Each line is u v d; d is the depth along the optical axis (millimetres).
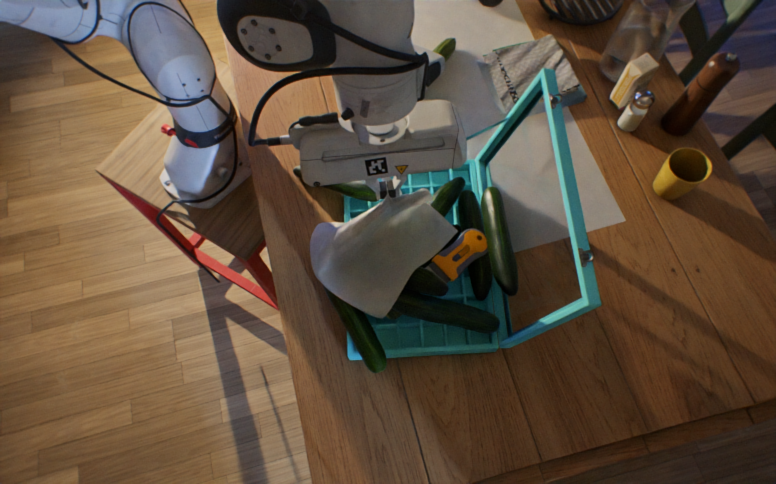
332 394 846
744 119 1917
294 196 977
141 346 1637
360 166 631
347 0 457
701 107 940
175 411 1566
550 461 834
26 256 1750
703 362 860
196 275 1720
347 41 486
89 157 1885
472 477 800
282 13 462
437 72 594
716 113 1928
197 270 1727
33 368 1618
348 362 864
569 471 829
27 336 1653
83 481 1502
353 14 464
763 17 2082
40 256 1749
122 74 2016
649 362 861
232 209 1143
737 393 843
